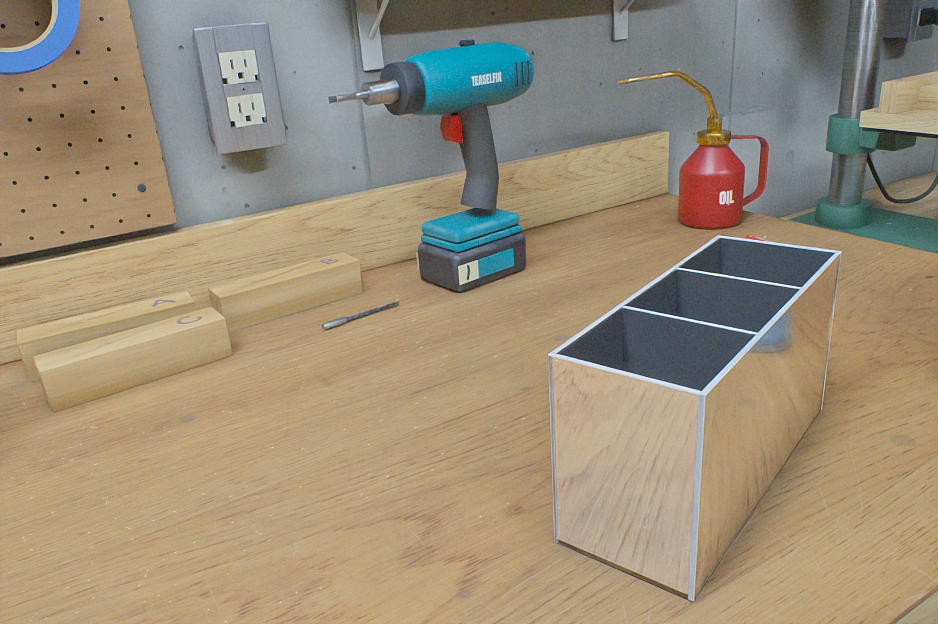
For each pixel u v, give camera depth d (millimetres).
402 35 839
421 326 716
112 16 664
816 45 1215
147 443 554
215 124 711
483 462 500
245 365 665
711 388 334
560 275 817
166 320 674
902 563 388
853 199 1106
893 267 769
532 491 467
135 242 734
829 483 453
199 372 658
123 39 674
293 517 460
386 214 870
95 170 693
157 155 717
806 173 1299
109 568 429
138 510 478
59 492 503
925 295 698
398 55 843
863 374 571
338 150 838
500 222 800
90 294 726
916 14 1244
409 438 534
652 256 853
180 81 733
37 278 698
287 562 423
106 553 441
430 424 550
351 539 437
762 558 399
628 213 1020
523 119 957
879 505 431
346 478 494
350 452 523
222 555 432
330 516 458
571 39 960
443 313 742
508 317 721
